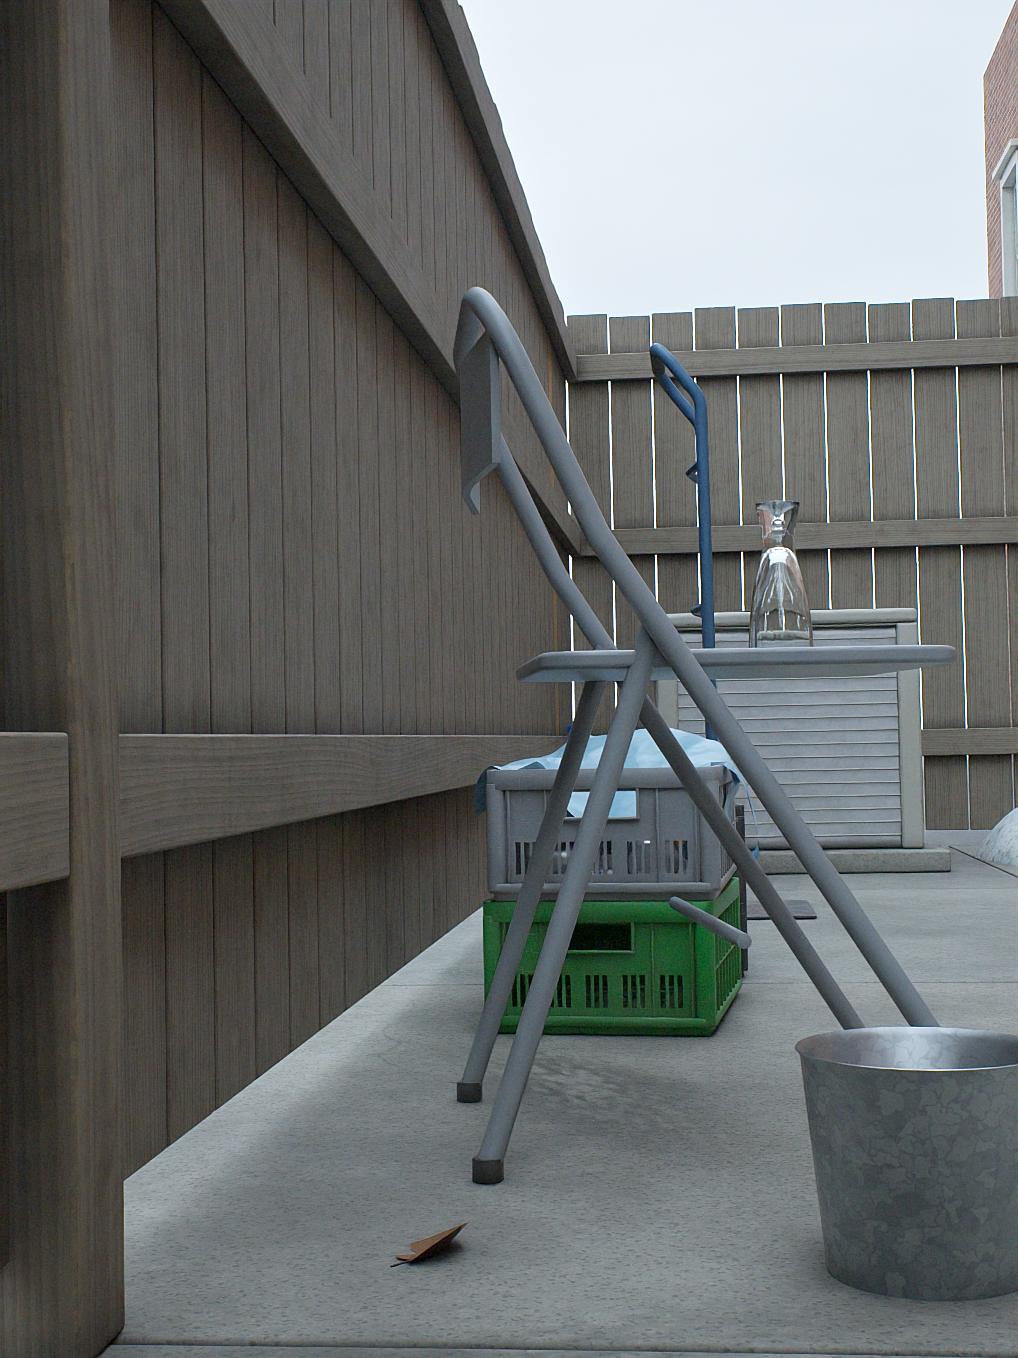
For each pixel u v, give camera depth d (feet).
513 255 14.740
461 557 11.096
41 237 3.681
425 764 8.663
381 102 8.609
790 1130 5.703
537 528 6.375
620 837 7.582
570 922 5.146
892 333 20.120
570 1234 4.557
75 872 3.638
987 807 19.846
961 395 20.022
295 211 6.688
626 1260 4.322
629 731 5.185
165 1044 4.859
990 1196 3.976
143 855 4.705
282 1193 5.032
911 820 16.258
